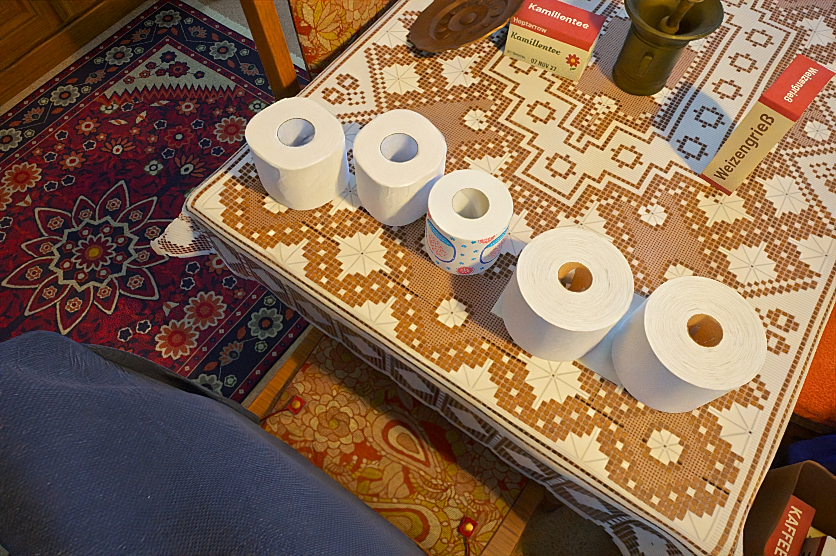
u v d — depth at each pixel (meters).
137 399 0.505
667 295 0.622
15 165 1.725
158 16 2.027
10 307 1.518
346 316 0.720
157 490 0.457
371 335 0.738
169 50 1.954
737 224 0.787
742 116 0.875
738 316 0.613
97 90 1.866
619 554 1.286
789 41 0.951
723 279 0.748
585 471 0.639
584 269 0.642
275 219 0.771
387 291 0.727
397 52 0.921
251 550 0.415
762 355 0.595
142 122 1.810
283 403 0.945
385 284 0.733
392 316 0.709
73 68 1.907
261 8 0.885
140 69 1.911
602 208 0.793
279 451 0.557
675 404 0.636
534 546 1.290
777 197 0.808
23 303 1.524
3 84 1.798
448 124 0.855
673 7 0.830
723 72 0.916
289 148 0.713
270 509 0.448
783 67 0.925
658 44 0.800
